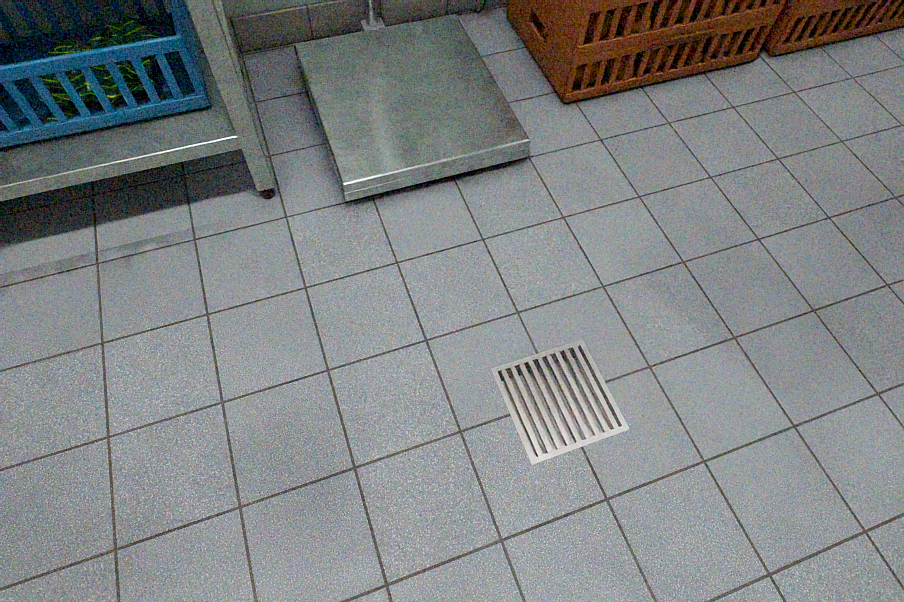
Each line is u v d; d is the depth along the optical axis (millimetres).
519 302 1238
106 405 1089
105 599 925
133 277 1235
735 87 1626
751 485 1056
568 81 1493
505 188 1402
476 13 1760
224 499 1010
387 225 1331
